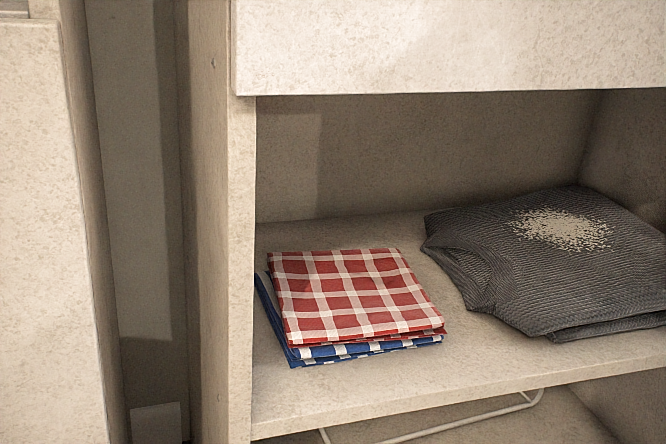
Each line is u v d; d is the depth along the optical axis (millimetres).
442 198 897
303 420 522
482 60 396
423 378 571
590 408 971
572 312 625
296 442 870
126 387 893
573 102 890
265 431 514
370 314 606
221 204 436
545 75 415
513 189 929
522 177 923
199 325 673
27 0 350
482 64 397
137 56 698
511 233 769
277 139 779
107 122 720
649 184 827
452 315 663
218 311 500
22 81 349
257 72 356
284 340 597
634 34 422
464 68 395
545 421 941
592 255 714
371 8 359
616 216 781
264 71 357
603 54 421
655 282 659
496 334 639
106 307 579
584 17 404
